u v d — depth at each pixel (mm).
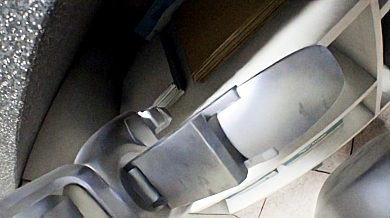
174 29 535
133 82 496
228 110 56
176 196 67
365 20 175
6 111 117
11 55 91
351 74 294
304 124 50
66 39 185
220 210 554
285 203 642
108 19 679
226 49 271
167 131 330
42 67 135
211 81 293
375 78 249
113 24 698
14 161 162
